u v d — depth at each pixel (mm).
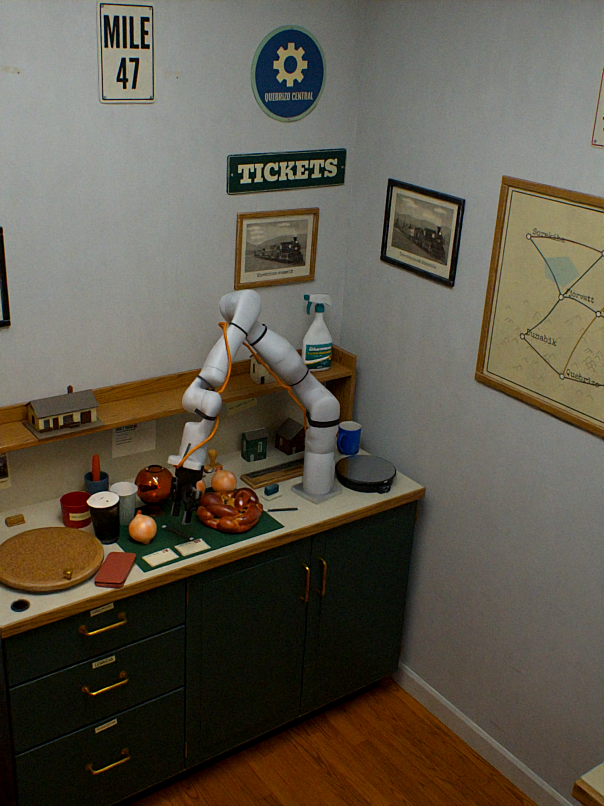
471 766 3062
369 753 3090
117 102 2526
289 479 3020
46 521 2696
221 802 2866
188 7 2558
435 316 2905
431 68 2721
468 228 2721
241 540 2655
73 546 2518
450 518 3027
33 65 2367
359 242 3138
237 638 2761
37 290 2584
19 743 2416
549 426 2612
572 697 2736
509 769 3005
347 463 3053
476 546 2951
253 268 2988
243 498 2752
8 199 2448
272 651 2875
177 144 2682
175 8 2537
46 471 2770
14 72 2345
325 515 2819
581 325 2451
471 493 2923
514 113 2505
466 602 3040
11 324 2573
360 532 2926
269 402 3197
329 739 3139
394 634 3229
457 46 2624
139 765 2707
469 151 2662
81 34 2411
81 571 2412
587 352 2452
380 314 3120
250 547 2639
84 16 2400
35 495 2777
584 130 2337
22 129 2406
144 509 2785
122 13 2449
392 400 3154
